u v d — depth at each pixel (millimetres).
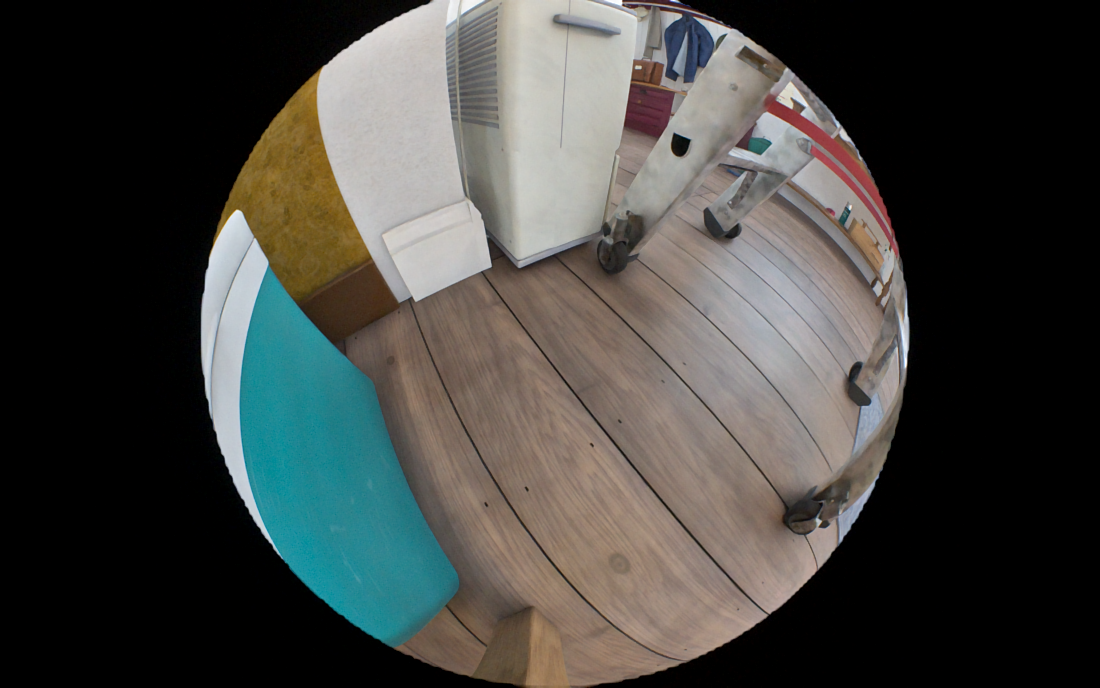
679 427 316
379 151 227
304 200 192
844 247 903
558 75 213
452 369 356
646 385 354
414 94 193
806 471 250
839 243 935
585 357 378
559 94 238
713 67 136
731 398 340
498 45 158
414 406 318
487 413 321
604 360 376
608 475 279
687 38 782
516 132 258
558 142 300
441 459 280
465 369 357
